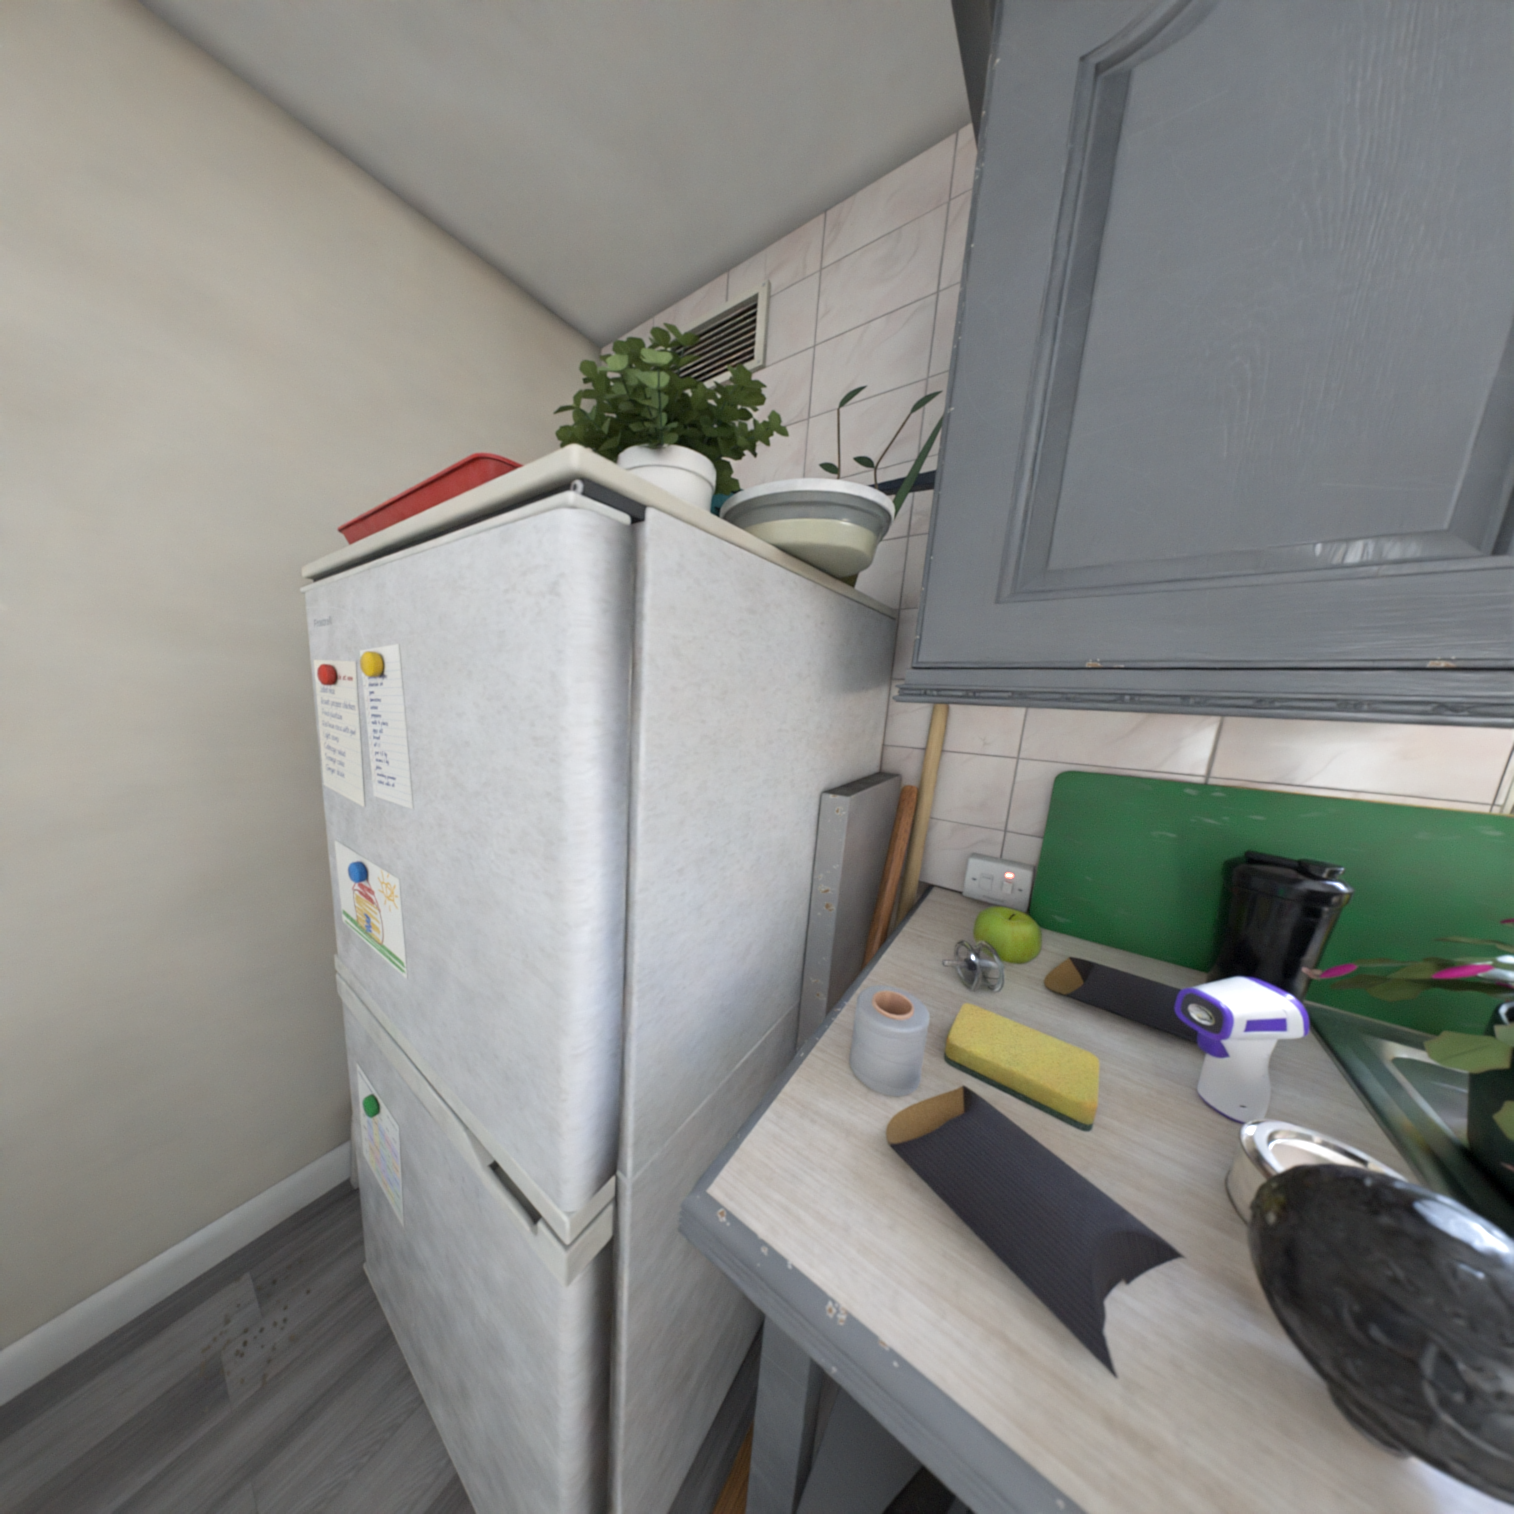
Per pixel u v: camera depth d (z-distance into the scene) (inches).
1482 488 10.76
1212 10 12.21
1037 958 22.70
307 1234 32.89
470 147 27.65
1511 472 10.60
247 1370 26.38
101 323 22.62
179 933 27.79
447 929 16.31
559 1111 13.19
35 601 22.34
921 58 23.09
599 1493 16.89
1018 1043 15.75
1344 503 11.77
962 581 16.96
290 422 28.25
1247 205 12.19
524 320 38.01
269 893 30.78
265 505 27.94
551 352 40.15
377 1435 24.29
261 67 24.34
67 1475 22.75
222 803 28.40
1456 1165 12.94
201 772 27.51
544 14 22.04
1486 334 10.39
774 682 18.05
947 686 17.36
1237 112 12.13
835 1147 12.89
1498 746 17.95
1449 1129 14.25
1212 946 20.19
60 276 21.59
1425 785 19.03
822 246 30.99
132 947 26.41
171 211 23.73
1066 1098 13.77
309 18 22.46
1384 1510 7.34
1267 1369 8.86
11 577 21.75
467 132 26.90
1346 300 11.44
